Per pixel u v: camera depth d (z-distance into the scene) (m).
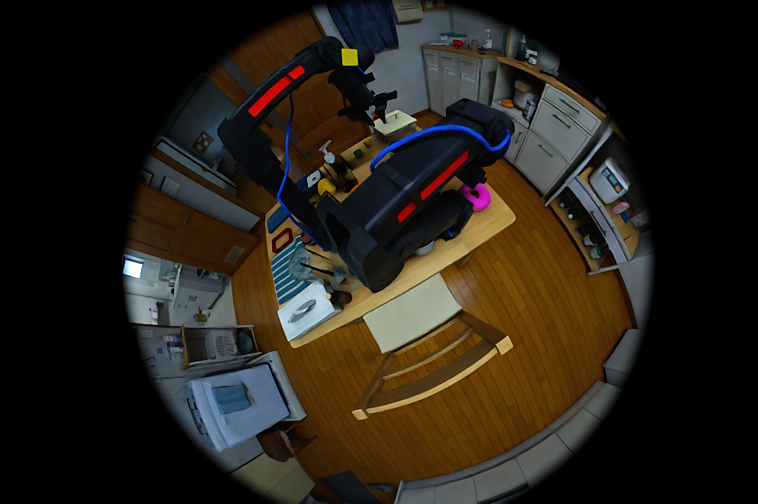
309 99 0.949
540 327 0.819
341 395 1.061
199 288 1.416
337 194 0.597
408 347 0.691
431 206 0.286
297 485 0.618
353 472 0.805
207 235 1.125
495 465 0.515
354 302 0.477
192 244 1.034
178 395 0.407
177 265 1.154
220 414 0.476
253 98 0.121
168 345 0.474
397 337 0.655
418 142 0.145
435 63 0.835
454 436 0.768
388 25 0.485
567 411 0.514
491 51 0.506
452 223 0.325
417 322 0.650
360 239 0.130
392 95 0.270
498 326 0.918
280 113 0.922
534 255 0.943
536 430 0.571
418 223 0.247
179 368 0.563
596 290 0.694
